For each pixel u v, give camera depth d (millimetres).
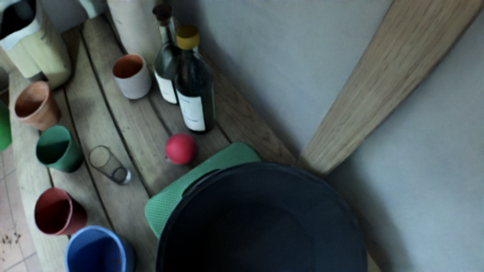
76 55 629
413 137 273
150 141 515
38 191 441
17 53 417
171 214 311
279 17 382
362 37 270
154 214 418
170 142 453
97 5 722
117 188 462
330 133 301
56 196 395
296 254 396
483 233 213
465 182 223
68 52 635
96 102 554
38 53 458
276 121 587
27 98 473
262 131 540
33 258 513
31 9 507
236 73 641
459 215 245
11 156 646
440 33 128
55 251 389
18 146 485
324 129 308
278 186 388
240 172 358
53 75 530
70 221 354
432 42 137
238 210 428
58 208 411
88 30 683
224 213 424
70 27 717
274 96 535
